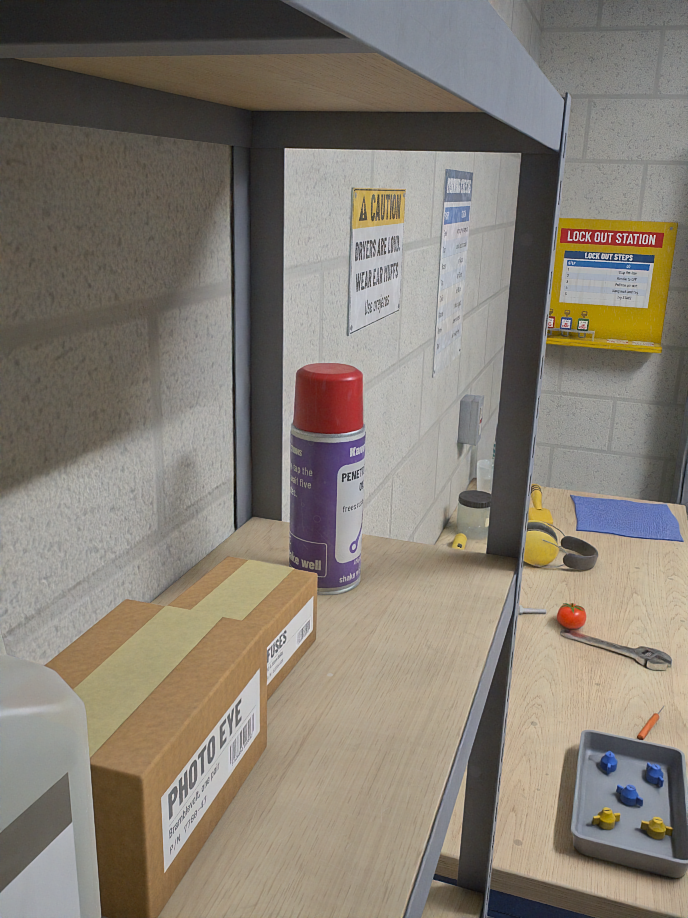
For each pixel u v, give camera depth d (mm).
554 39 2772
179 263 717
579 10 2726
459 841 1107
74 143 565
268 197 817
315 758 536
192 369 762
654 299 2891
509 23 2155
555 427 3132
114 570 678
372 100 663
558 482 3187
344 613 719
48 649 607
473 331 2211
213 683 455
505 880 1068
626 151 2798
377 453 1424
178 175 697
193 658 478
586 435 3104
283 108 760
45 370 565
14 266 524
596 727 1354
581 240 2910
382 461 1463
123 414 663
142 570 721
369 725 570
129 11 282
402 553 840
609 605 1757
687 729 1356
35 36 295
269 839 468
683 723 1371
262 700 524
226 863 451
